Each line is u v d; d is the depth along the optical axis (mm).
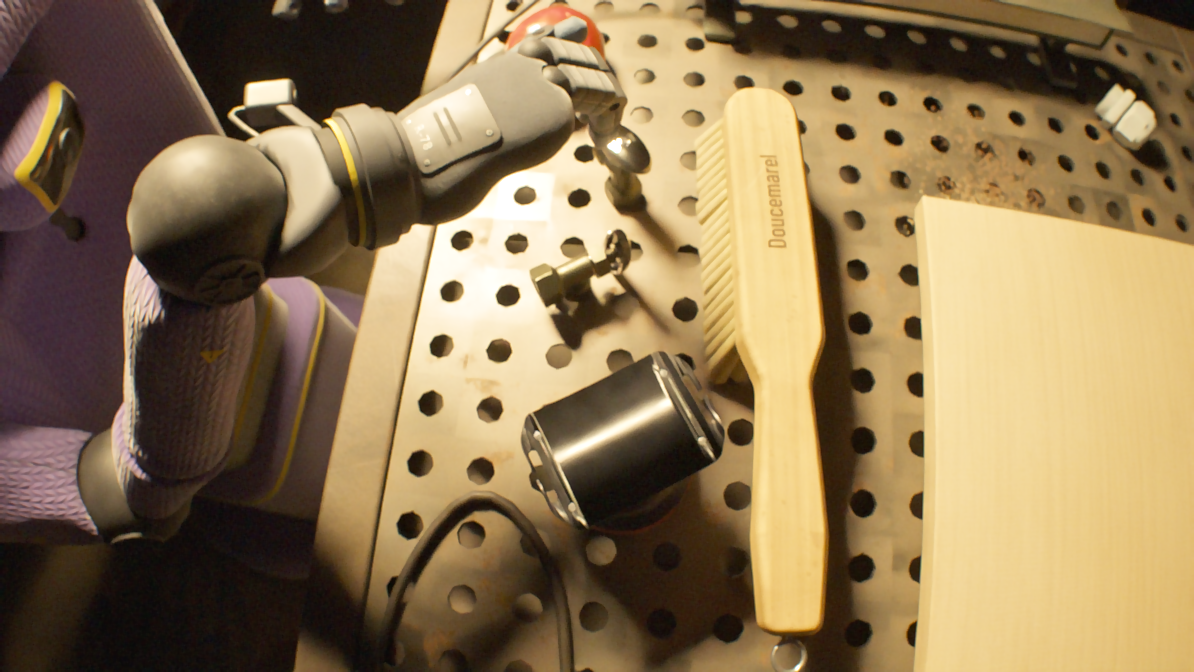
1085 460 362
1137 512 344
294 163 266
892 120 488
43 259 422
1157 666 305
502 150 291
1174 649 307
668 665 360
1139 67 501
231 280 246
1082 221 445
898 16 530
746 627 365
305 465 917
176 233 227
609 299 448
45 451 366
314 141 269
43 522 350
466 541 454
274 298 881
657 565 486
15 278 395
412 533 445
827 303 436
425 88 529
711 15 527
